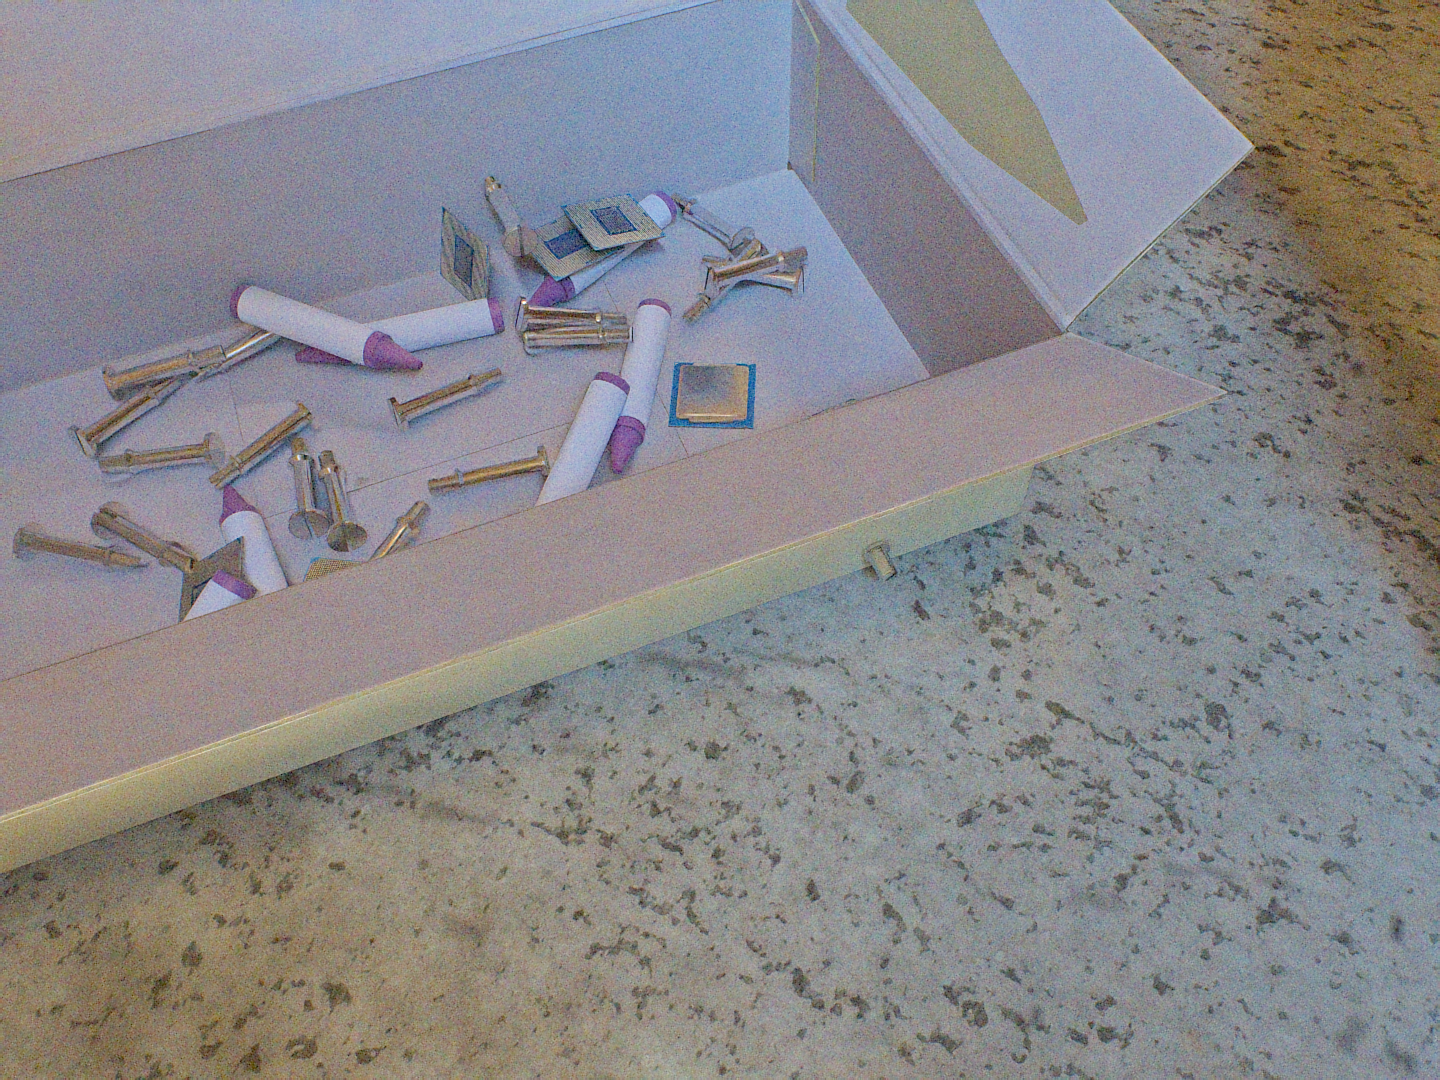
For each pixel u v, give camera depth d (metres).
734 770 0.456
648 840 0.442
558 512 0.385
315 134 0.529
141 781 0.428
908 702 0.470
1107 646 0.481
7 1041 0.409
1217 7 0.716
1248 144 0.395
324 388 0.567
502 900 0.431
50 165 0.497
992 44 0.472
